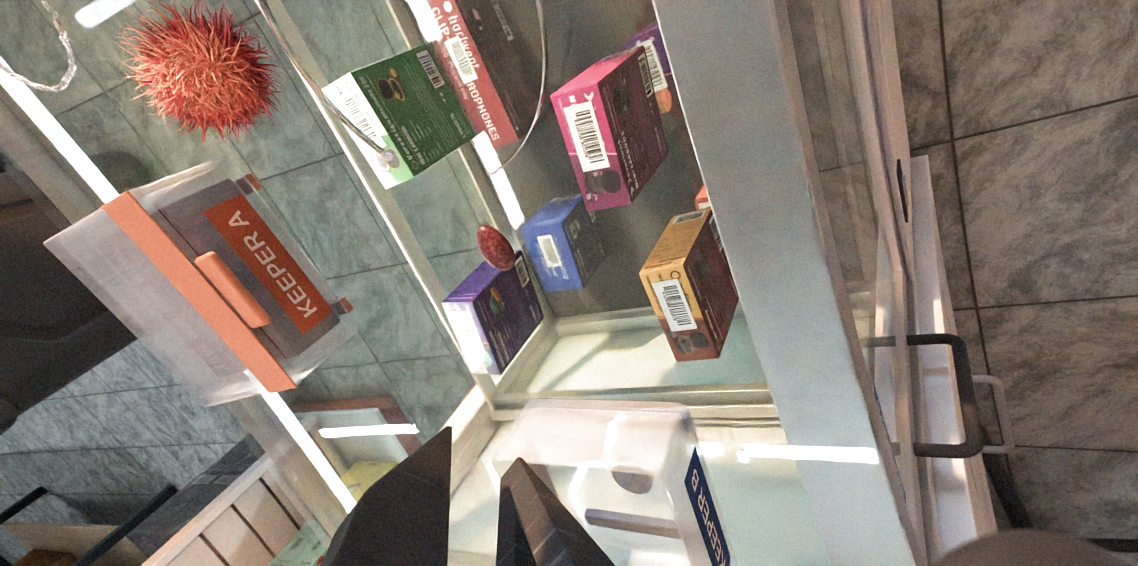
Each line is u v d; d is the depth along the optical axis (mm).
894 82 815
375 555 101
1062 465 1304
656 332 848
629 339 860
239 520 1980
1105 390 1196
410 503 122
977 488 637
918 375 566
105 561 3567
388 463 2177
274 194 1819
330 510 586
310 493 572
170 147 1882
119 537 3116
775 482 553
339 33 1433
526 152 807
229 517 1957
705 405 628
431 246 1681
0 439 3788
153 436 3070
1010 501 1185
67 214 468
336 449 2277
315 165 1690
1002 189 1078
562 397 723
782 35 224
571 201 786
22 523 3734
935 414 558
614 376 793
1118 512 1315
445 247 1662
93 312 1727
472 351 578
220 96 290
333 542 108
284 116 1638
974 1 967
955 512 477
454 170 1508
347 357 2129
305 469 569
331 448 2260
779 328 282
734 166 250
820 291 265
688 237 472
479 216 1554
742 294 280
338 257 1862
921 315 677
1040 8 948
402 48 1386
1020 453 1323
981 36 984
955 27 989
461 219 1584
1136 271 1078
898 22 1010
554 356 901
